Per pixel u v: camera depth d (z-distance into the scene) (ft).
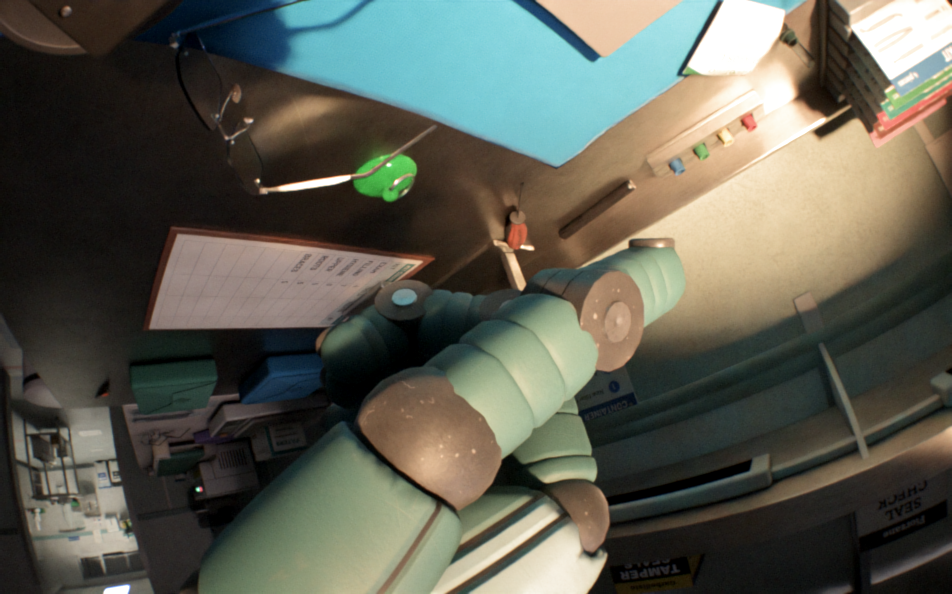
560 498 0.167
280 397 2.642
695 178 1.534
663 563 1.326
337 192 1.075
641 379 1.984
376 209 1.225
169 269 1.046
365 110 0.824
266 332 1.846
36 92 0.354
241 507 7.668
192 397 1.959
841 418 1.097
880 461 0.634
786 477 0.964
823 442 1.020
